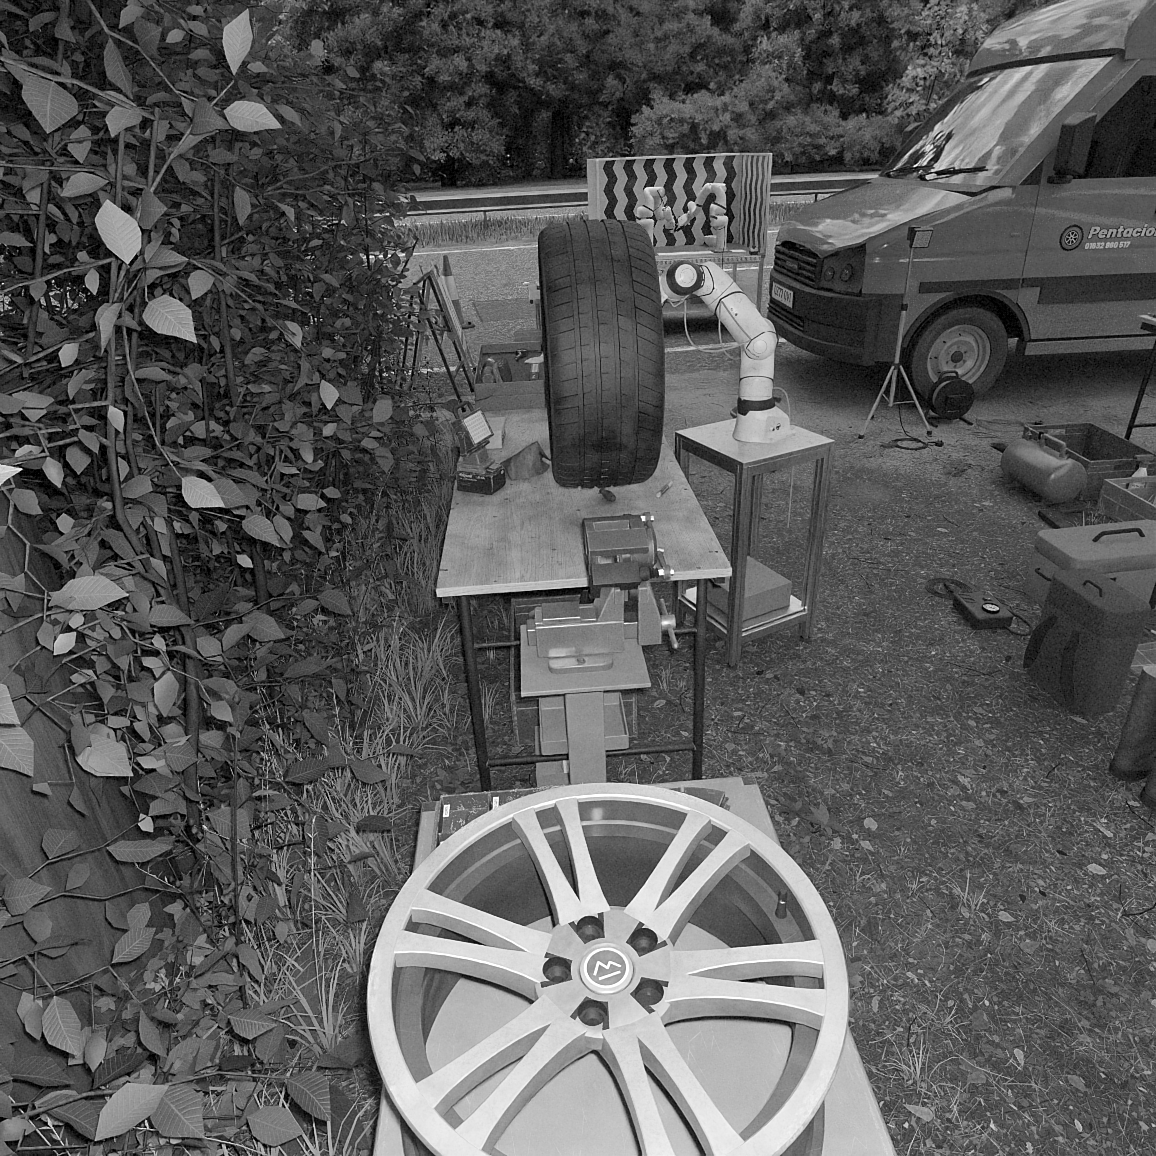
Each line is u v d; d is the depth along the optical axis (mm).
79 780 1370
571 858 1025
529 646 1673
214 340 2173
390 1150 922
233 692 1839
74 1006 1392
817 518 2830
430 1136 713
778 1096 781
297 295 2885
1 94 3626
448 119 27377
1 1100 975
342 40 25011
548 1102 964
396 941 896
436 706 2623
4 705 883
